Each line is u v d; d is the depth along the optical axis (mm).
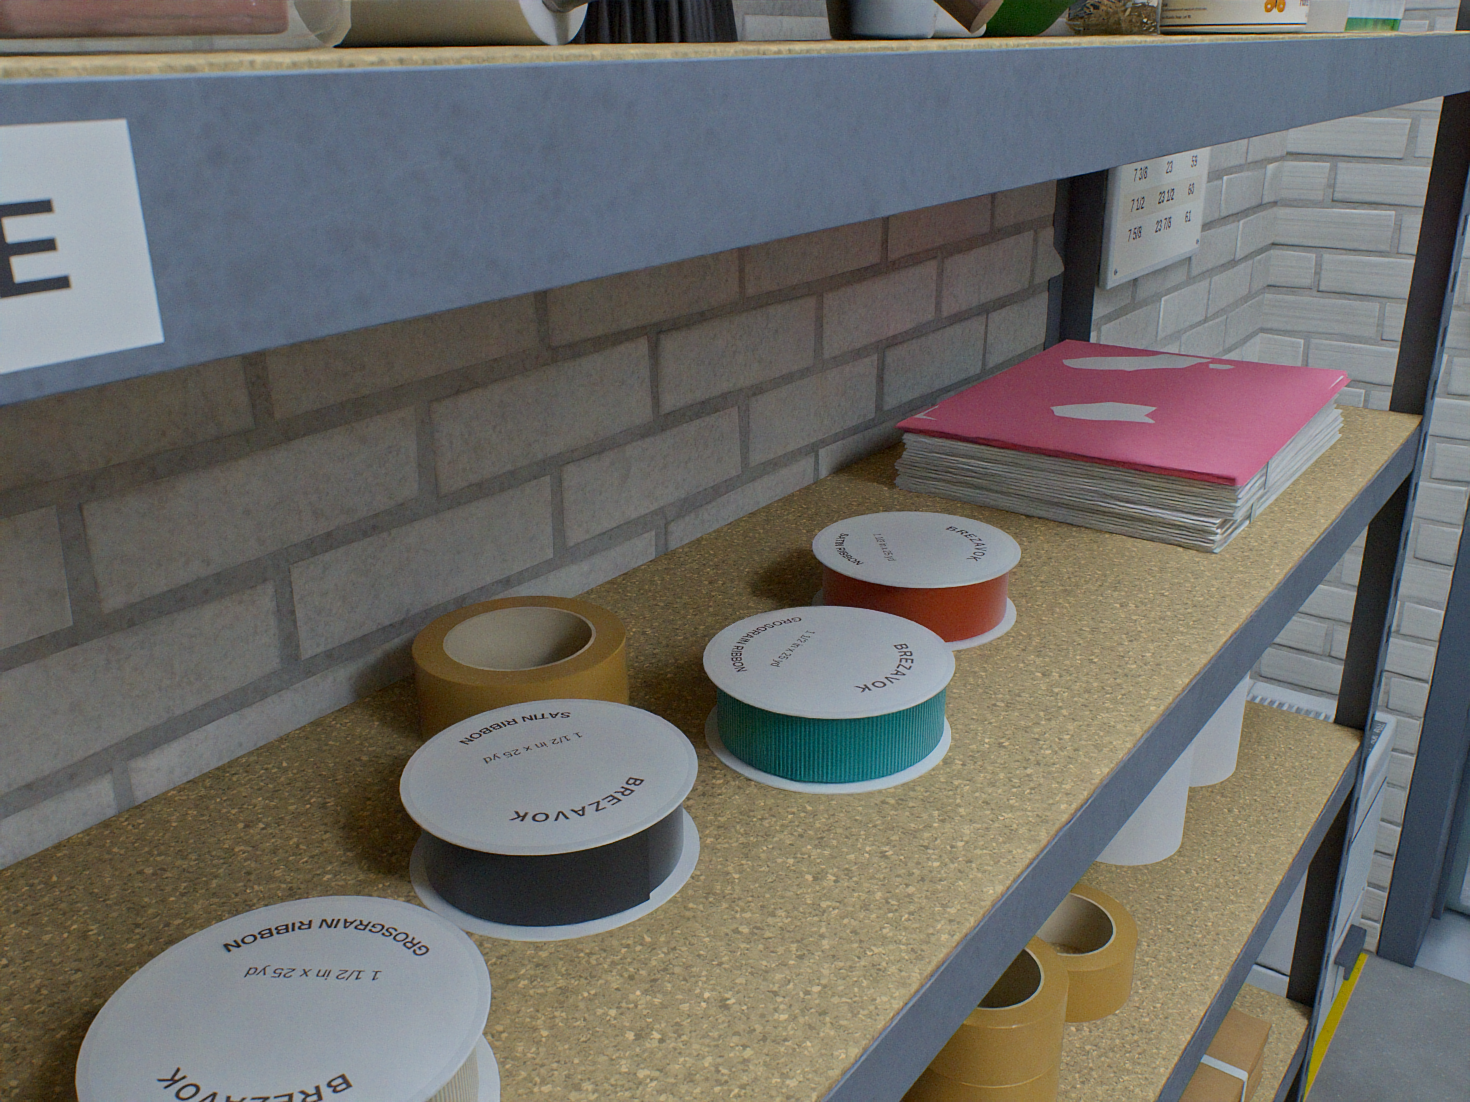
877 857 588
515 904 537
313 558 696
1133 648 784
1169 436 996
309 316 220
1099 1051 945
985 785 643
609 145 270
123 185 190
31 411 558
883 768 645
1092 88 460
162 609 631
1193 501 926
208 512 638
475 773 576
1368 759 1938
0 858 588
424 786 566
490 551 801
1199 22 757
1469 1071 2060
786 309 1004
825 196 338
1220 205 1818
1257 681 2298
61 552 584
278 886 573
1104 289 1497
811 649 688
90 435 581
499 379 779
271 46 612
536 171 255
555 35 476
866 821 615
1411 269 1961
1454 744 2131
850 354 1099
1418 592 2094
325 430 686
